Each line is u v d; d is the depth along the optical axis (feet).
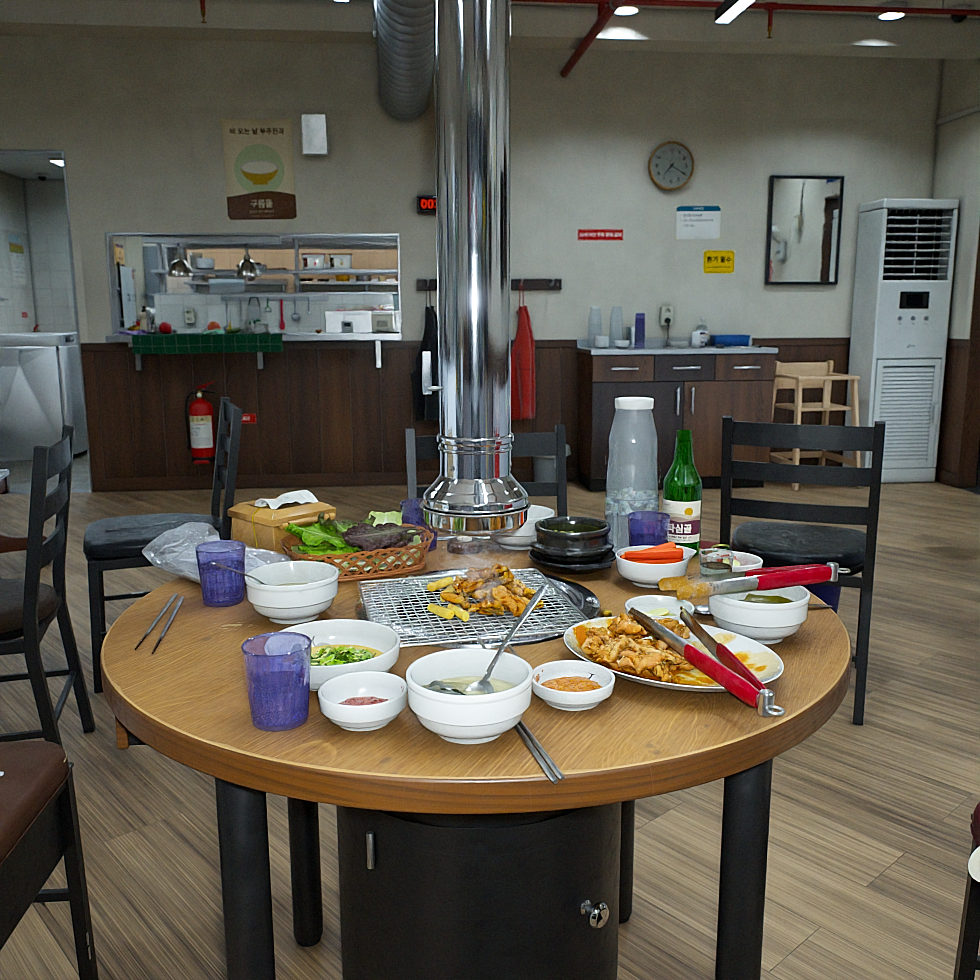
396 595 4.345
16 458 23.612
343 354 19.511
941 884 6.106
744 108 19.454
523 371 19.451
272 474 19.799
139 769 7.682
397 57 14.210
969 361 19.054
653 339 20.091
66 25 16.081
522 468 20.366
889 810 7.008
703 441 19.175
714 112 19.404
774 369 19.056
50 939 5.606
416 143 18.890
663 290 19.972
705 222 19.799
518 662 3.114
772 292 20.233
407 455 7.620
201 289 34.990
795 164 19.779
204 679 3.460
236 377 19.365
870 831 6.728
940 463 20.133
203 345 18.511
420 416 19.757
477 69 3.685
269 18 16.317
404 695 3.055
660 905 5.903
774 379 20.125
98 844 6.603
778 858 6.402
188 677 3.480
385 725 3.071
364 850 4.036
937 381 19.760
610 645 3.499
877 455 7.981
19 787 4.422
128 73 18.090
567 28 16.871
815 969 5.326
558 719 3.111
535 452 7.865
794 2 16.635
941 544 14.883
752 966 3.625
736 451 19.290
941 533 15.609
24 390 23.274
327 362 19.506
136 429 19.343
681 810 7.020
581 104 19.092
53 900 5.077
